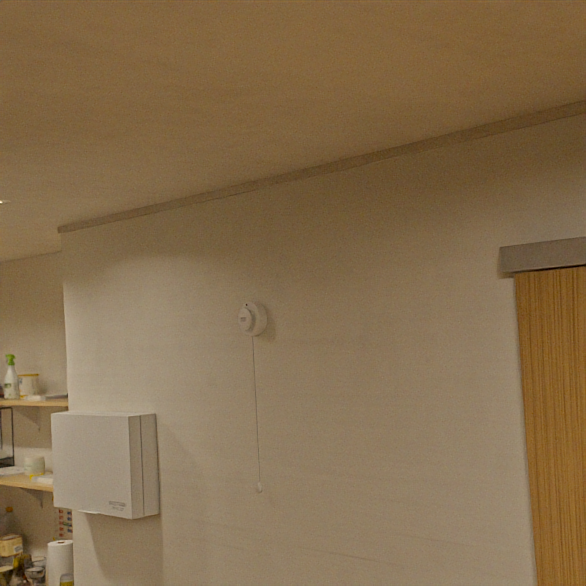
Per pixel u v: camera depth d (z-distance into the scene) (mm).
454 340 2425
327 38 1578
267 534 2966
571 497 2142
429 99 2039
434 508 2483
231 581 3098
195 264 3216
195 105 1976
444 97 2030
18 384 4917
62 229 3829
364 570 2669
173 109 2000
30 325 5076
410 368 2533
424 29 1563
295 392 2863
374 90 1934
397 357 2565
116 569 3593
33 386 4804
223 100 1946
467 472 2404
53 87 1792
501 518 2334
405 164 2535
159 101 1929
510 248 2226
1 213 3398
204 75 1757
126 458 3335
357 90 1926
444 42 1640
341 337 2718
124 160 2528
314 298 2797
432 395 2480
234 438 3078
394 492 2582
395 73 1816
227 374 3100
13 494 5228
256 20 1470
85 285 3734
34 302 5041
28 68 1666
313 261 2797
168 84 1806
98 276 3664
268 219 2940
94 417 3485
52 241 4373
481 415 2369
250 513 3025
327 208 2751
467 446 2402
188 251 3244
